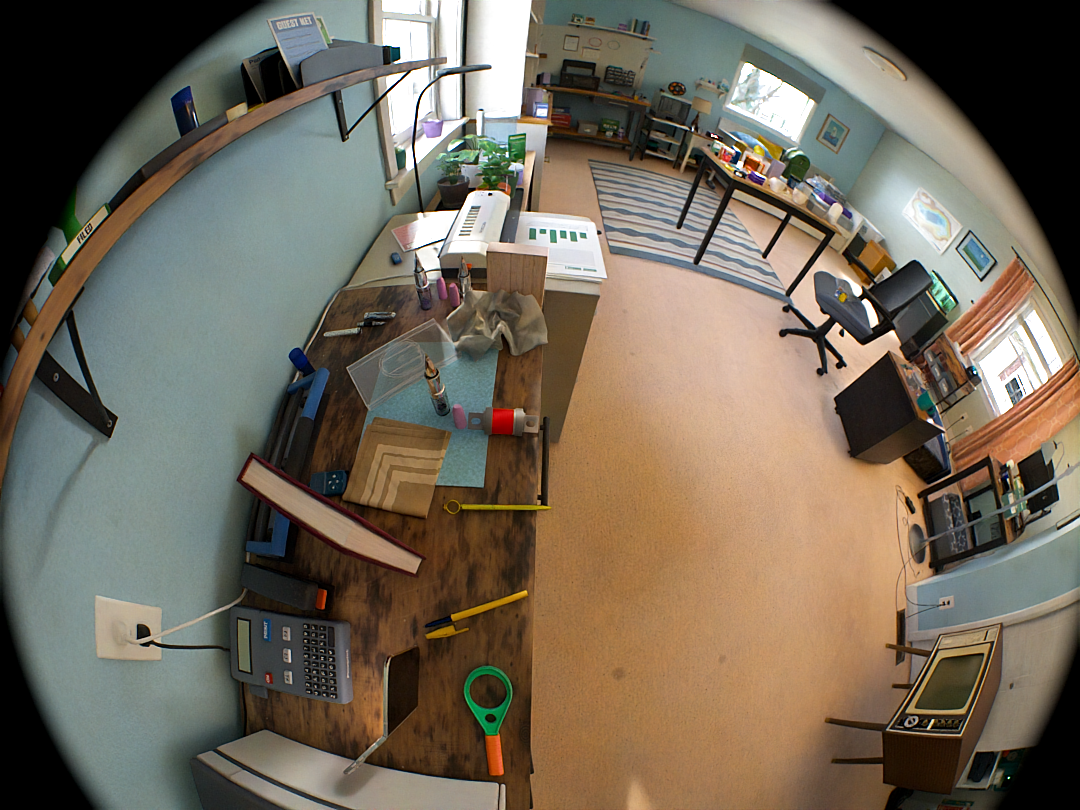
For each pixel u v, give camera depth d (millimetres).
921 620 1072
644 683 1050
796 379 1642
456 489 465
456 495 462
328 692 323
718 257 2002
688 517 1277
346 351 531
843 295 1287
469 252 573
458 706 368
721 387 1527
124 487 171
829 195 2299
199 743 200
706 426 1433
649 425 1401
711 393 1504
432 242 689
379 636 387
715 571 1211
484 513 457
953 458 1756
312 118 269
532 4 529
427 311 575
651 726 994
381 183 637
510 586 428
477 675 376
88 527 110
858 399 1356
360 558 245
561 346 818
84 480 106
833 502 1382
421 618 402
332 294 596
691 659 1089
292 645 333
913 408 969
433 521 447
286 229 373
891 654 1108
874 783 798
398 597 408
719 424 1446
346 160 445
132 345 153
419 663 382
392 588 411
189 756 168
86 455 108
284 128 226
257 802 141
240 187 222
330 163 400
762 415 1502
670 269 1844
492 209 646
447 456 477
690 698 1036
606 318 1600
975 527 1459
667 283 1779
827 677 1070
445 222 728
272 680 307
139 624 165
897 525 1390
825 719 992
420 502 447
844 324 1335
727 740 975
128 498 177
